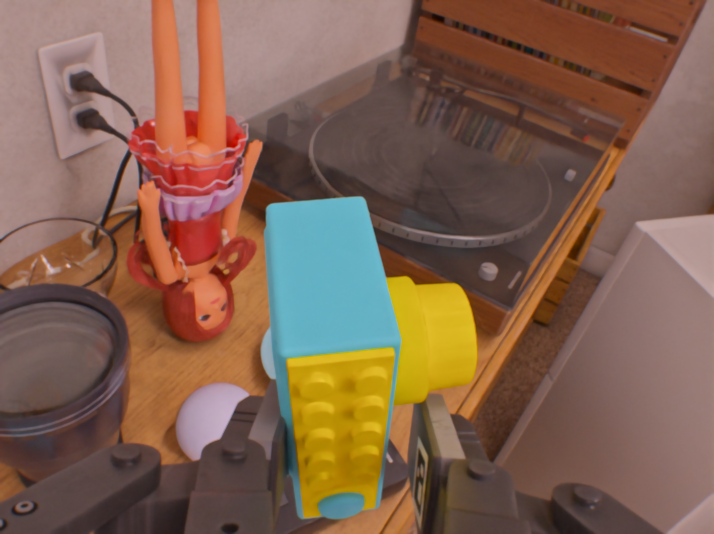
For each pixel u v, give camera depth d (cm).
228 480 9.9
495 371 57.7
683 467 85.5
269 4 74.0
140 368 51.7
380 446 13.3
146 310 56.9
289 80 85.8
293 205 13.5
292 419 12.2
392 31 106.3
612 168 93.5
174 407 49.3
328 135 71.2
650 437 91.2
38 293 39.7
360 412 11.7
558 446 113.8
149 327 55.4
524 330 166.1
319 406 11.5
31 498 8.8
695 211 175.2
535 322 181.3
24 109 52.1
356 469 13.9
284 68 83.4
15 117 51.7
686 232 89.6
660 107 166.0
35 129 54.0
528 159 74.1
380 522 44.4
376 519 44.5
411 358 12.9
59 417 33.0
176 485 10.4
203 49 38.8
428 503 11.8
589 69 96.8
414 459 14.2
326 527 43.5
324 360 10.7
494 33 99.9
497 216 63.3
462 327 13.4
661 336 87.2
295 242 12.6
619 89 93.5
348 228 12.9
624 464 97.1
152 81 63.6
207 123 42.2
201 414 42.9
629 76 91.4
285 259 12.2
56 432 33.7
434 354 13.3
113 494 9.2
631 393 94.2
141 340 54.1
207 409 43.0
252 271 63.2
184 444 43.4
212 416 42.8
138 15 57.9
